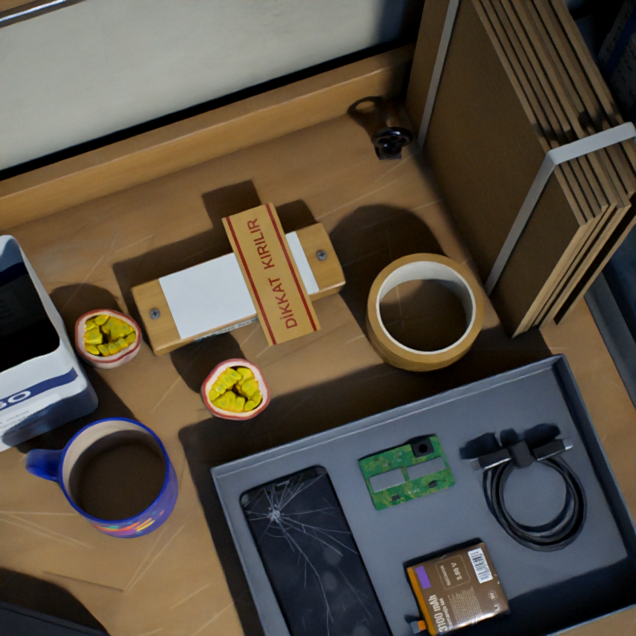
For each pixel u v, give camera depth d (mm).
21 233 1228
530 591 1148
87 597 1143
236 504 1163
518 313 1149
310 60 1198
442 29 1059
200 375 1196
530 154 966
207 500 1167
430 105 1168
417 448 1173
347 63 1232
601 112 942
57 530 1158
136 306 1192
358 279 1222
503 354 1206
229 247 1228
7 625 1097
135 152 1176
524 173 995
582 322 1215
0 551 1152
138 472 1164
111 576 1148
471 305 1178
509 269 1126
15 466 1172
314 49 1181
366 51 1223
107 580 1147
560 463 1170
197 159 1236
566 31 954
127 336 1175
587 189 923
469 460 1177
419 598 1139
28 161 1182
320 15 1126
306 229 1210
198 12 1048
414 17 1194
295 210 1238
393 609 1142
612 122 936
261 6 1075
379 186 1246
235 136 1219
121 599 1143
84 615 1139
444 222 1238
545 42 956
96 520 1061
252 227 1209
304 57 1188
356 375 1198
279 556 1149
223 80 1173
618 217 943
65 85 1079
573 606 1145
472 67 1021
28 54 1014
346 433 1180
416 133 1257
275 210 1214
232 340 1205
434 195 1244
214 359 1200
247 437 1182
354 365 1201
